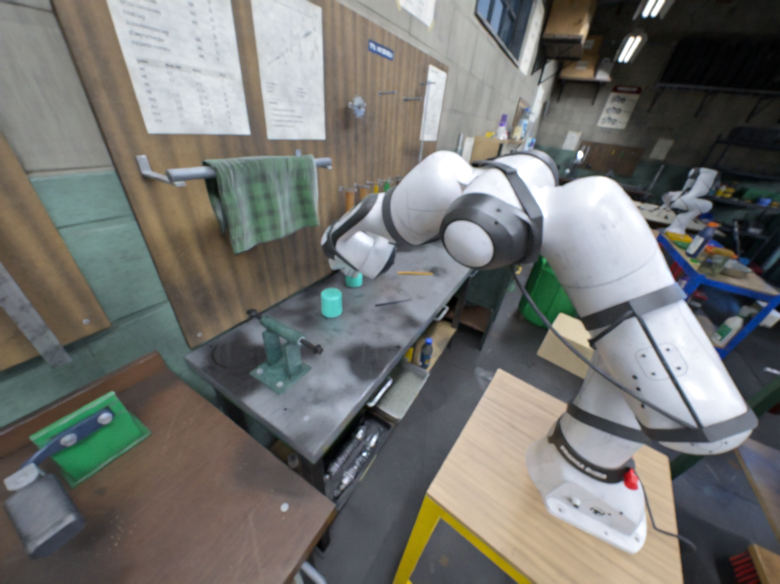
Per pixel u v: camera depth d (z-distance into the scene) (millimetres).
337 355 775
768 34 3563
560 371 2012
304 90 734
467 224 326
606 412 441
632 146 4724
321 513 457
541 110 4670
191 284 658
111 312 554
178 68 498
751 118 3943
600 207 291
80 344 529
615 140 4801
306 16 667
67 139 426
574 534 493
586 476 482
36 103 389
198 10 492
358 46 837
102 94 430
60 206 445
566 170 4970
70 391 539
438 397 1715
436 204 409
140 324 608
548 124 5171
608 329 324
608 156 4926
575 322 2116
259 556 404
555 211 317
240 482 482
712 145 4252
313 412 621
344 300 1007
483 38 1645
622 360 351
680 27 3924
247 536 421
